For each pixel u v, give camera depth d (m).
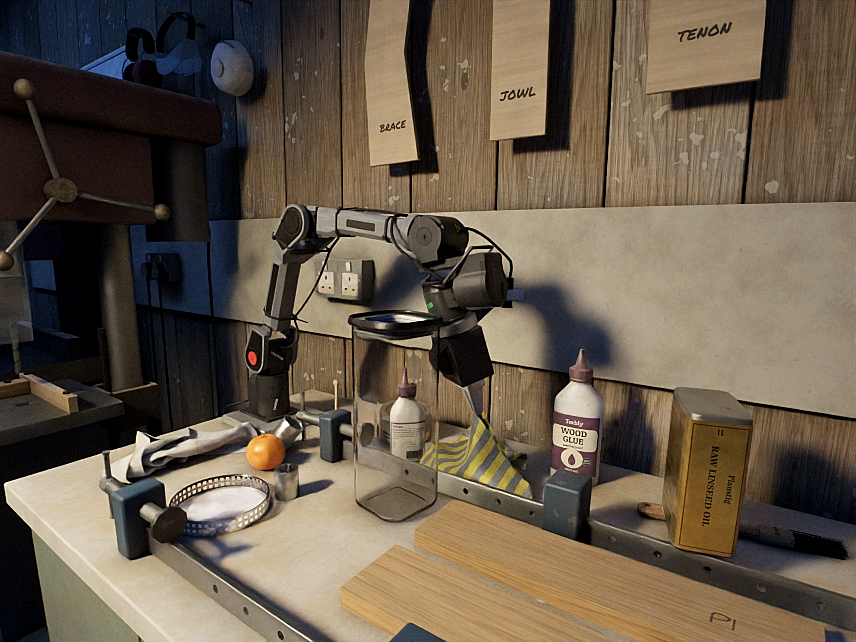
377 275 1.069
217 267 1.414
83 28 1.762
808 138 0.635
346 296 1.080
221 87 1.197
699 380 0.732
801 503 0.691
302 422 0.869
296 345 0.980
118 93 1.014
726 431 0.484
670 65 0.668
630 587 0.484
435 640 0.348
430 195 0.988
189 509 0.657
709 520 0.500
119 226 1.102
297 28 1.139
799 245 0.640
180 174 1.171
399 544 0.590
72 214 0.991
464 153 0.932
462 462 0.719
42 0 1.947
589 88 0.786
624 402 0.820
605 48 0.764
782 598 0.476
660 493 0.716
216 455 0.831
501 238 0.889
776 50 0.641
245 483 0.735
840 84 0.608
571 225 0.813
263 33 1.208
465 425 1.011
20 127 0.903
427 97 0.962
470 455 0.702
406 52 0.920
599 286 0.800
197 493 0.698
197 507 0.663
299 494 0.706
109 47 1.665
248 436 0.885
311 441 0.896
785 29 0.632
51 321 2.316
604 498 0.702
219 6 1.183
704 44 0.642
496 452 0.712
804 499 0.689
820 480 0.675
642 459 0.815
